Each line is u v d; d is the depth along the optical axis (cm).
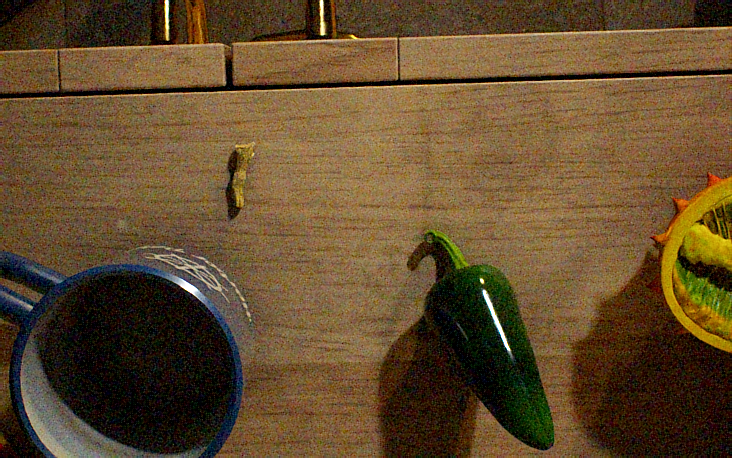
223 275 49.4
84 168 52.2
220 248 52.5
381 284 52.7
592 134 52.0
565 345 52.9
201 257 49.7
